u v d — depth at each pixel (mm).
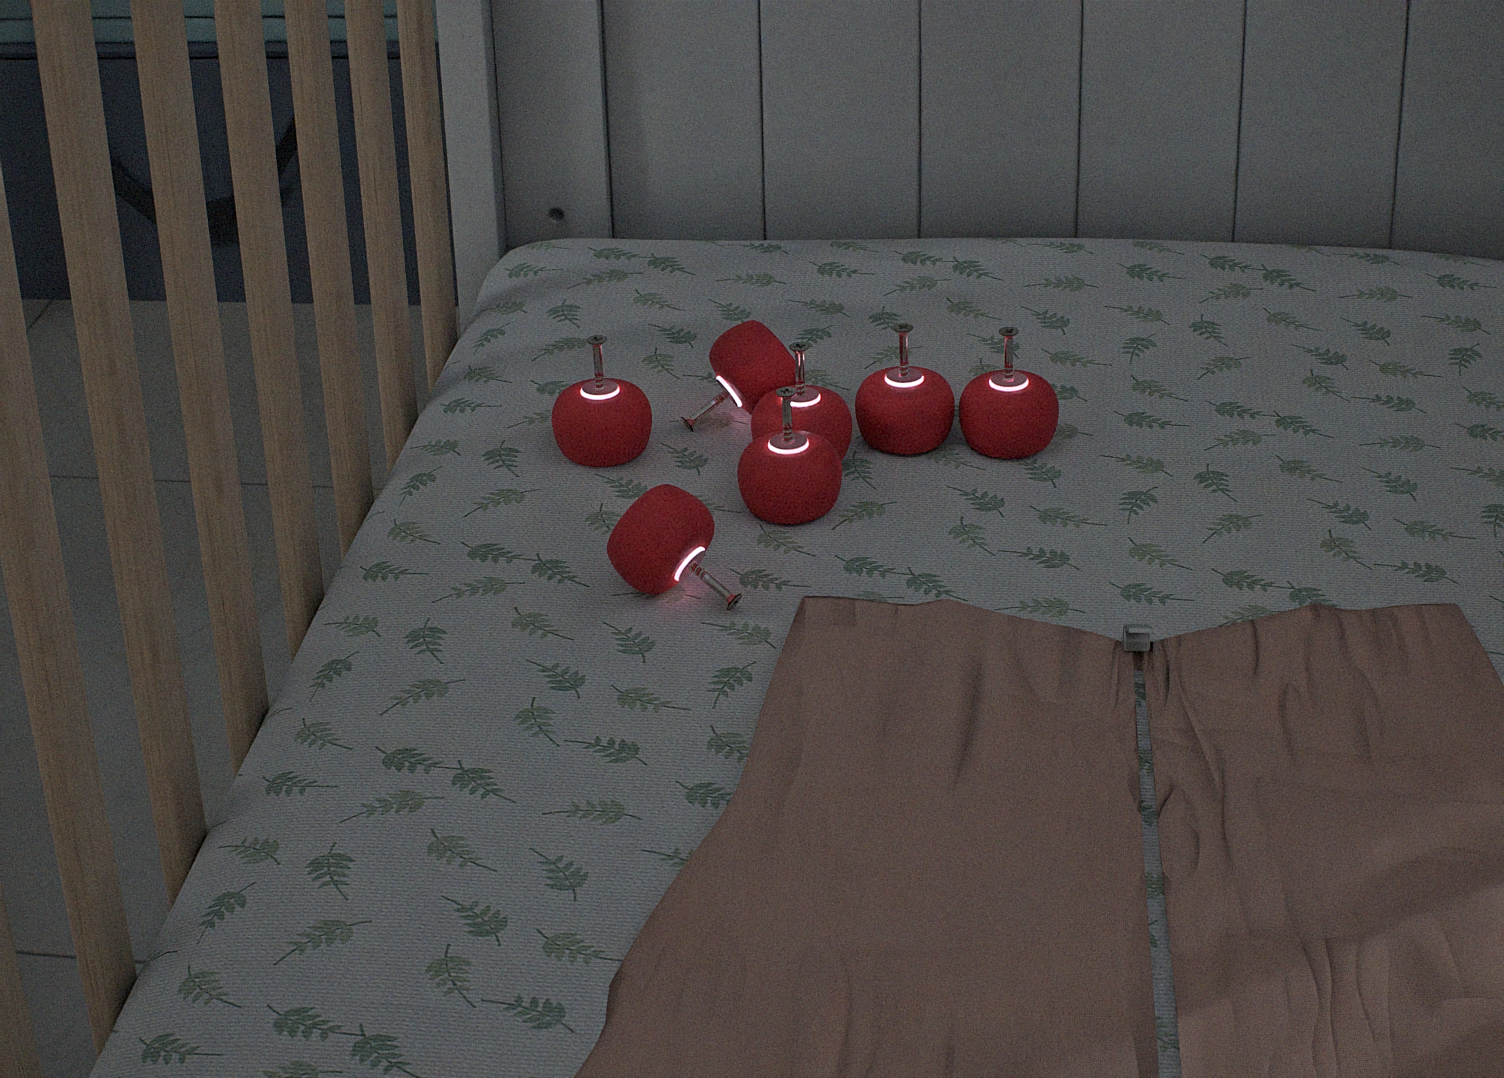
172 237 890
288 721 962
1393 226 1295
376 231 1144
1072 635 975
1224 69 1267
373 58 1108
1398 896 843
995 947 827
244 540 961
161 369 2355
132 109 2390
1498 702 934
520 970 827
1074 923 836
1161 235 1311
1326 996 802
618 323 1225
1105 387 1160
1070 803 892
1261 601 1006
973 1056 783
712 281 1262
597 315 1233
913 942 830
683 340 1208
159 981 836
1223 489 1081
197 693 1901
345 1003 814
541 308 1246
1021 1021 796
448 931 844
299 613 1050
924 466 1103
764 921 841
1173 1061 783
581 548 1051
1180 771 906
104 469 843
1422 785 894
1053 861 865
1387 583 1015
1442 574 1019
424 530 1068
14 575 770
